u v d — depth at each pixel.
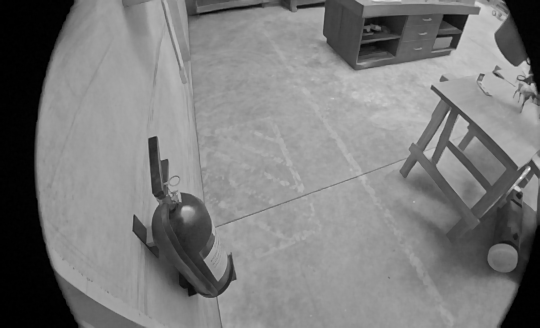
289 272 1.293
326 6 2.904
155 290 0.514
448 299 1.177
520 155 0.892
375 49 2.885
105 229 0.375
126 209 0.475
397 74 2.712
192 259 0.544
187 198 0.541
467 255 1.331
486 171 1.767
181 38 2.683
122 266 0.401
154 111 0.857
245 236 1.426
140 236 0.505
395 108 2.275
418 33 2.611
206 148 1.900
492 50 3.491
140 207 0.552
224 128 2.058
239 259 1.336
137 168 0.587
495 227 1.366
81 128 0.360
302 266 1.315
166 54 1.318
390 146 1.934
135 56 0.735
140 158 0.623
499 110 1.102
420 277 1.264
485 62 3.127
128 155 0.546
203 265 0.590
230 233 1.437
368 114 2.205
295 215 1.521
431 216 1.515
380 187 1.668
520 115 1.089
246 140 1.963
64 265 0.241
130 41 0.704
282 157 1.844
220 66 2.777
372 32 2.571
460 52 3.270
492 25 4.549
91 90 0.415
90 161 0.373
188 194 0.557
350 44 2.617
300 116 2.175
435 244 1.388
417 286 1.233
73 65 0.353
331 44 3.116
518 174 0.985
